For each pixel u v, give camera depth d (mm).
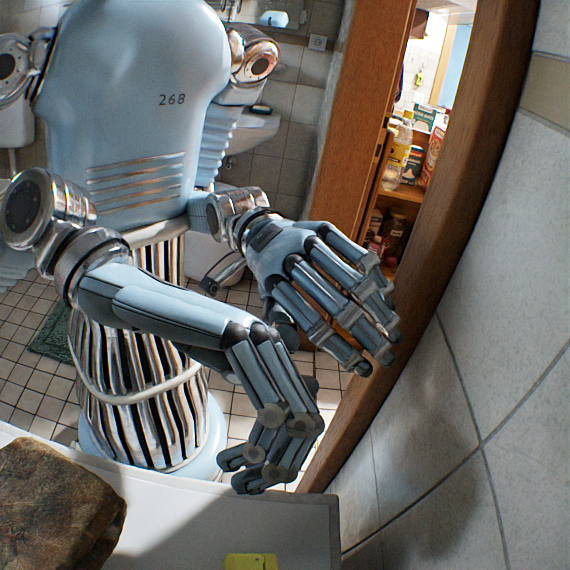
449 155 284
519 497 162
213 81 461
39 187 223
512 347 215
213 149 636
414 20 1580
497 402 217
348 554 403
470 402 251
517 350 209
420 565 236
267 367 216
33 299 1577
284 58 1565
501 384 218
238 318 220
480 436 227
